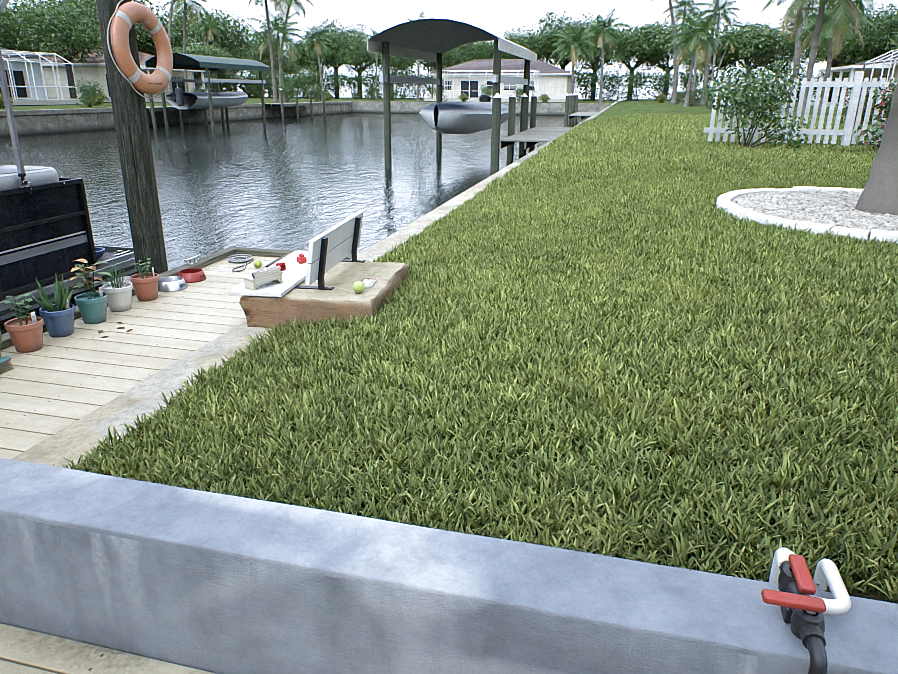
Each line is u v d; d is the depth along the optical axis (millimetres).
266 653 1498
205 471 2048
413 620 1360
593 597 1301
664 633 1221
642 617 1252
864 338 2628
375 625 1389
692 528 1578
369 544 1451
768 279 3396
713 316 2936
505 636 1312
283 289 3659
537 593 1310
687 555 1498
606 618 1249
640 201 6202
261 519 1532
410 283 4191
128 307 4114
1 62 4124
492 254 4802
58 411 2816
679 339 2730
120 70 4440
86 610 1604
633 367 2523
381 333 3292
